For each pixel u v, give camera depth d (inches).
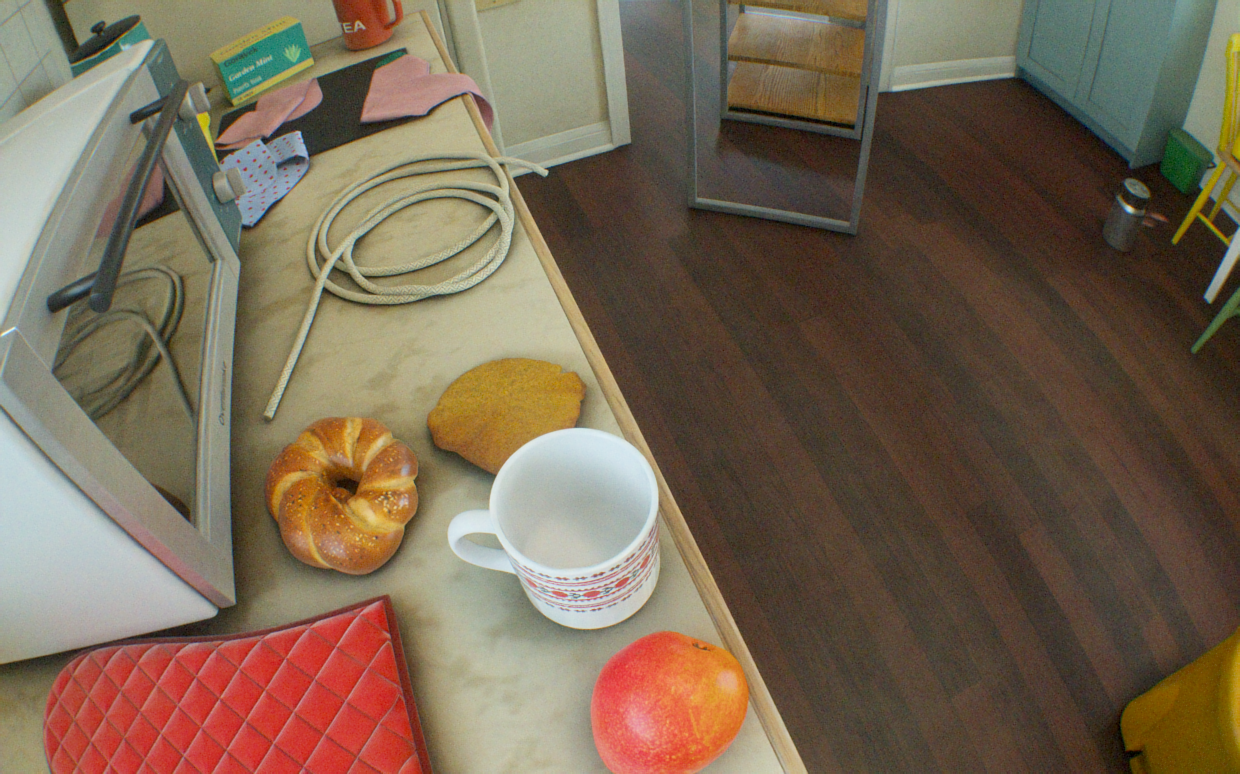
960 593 48.39
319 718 12.85
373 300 21.84
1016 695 42.18
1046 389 59.13
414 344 20.75
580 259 76.17
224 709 12.96
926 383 61.33
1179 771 28.44
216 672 13.54
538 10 72.20
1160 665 39.98
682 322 68.95
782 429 60.06
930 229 74.75
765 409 61.56
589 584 12.57
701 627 14.63
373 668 13.59
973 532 51.44
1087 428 55.69
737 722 11.26
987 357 62.40
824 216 77.34
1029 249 71.56
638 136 91.00
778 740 12.81
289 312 22.38
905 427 58.66
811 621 49.07
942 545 51.22
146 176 12.23
